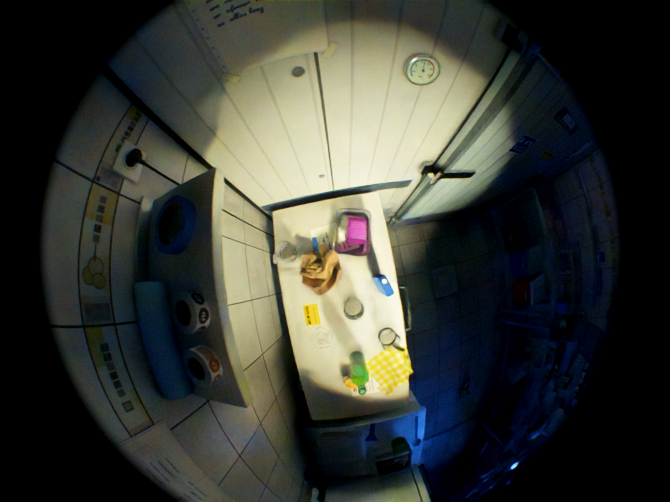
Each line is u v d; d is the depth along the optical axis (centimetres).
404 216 133.8
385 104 39.7
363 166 73.2
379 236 86.3
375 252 85.3
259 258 89.4
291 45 19.6
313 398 75.7
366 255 85.4
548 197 74.7
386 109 41.7
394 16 12.1
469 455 97.4
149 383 15.4
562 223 70.3
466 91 29.3
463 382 139.3
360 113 43.2
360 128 49.8
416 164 74.5
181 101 22.7
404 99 37.4
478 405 127.2
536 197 79.5
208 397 20.2
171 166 33.3
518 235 140.0
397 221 140.9
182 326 19.4
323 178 78.6
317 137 51.7
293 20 13.4
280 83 29.3
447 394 139.0
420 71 26.2
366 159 68.1
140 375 14.3
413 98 36.6
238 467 20.5
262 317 78.5
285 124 43.4
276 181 73.2
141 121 18.3
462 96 31.8
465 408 130.1
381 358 77.1
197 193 25.8
